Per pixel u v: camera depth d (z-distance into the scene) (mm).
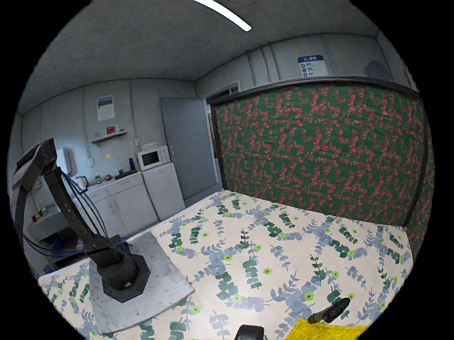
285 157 495
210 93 2200
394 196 148
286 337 72
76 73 503
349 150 292
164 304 181
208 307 191
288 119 431
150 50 952
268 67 1323
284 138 471
